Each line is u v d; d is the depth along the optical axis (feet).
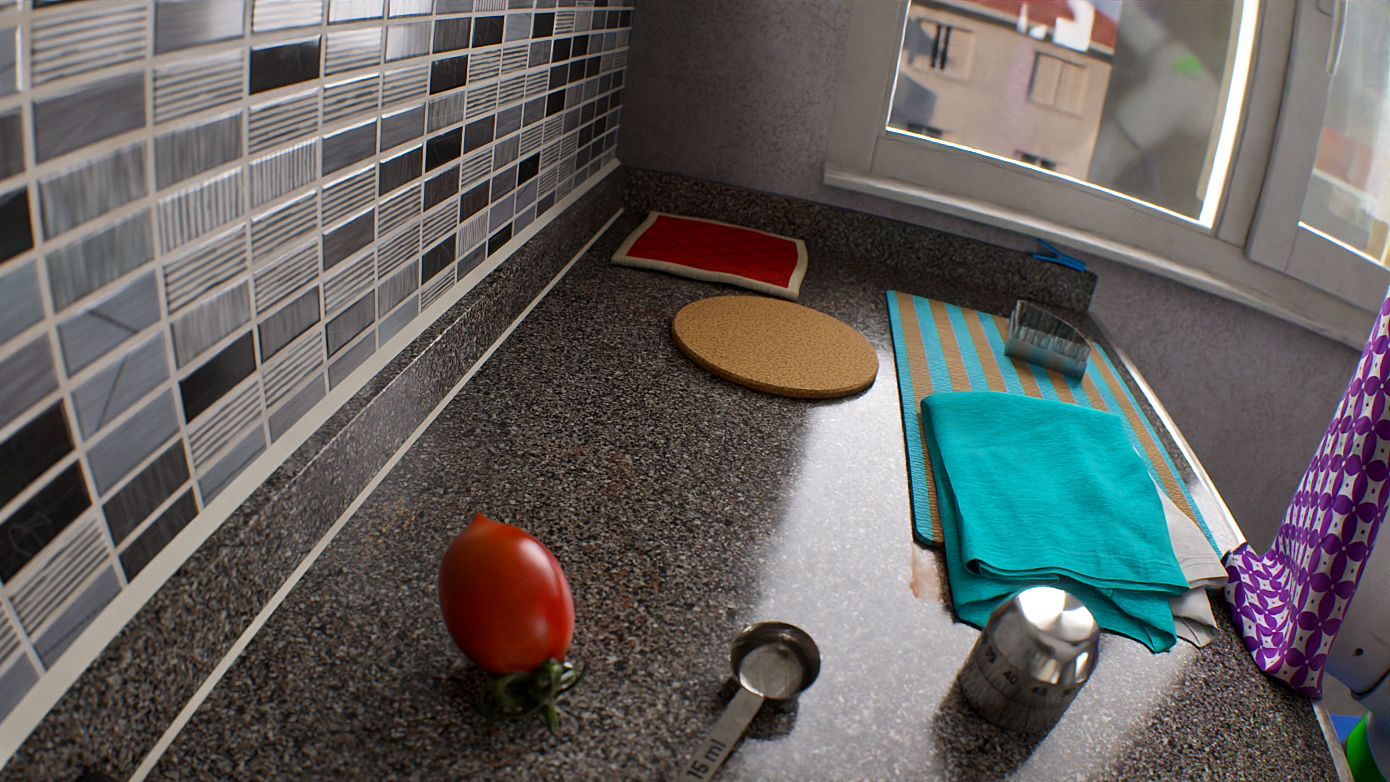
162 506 0.915
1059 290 2.888
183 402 0.933
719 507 1.520
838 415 1.895
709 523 1.472
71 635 0.739
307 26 0.992
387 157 1.350
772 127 2.961
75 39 0.587
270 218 1.047
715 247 2.843
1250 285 2.756
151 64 0.715
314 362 1.267
